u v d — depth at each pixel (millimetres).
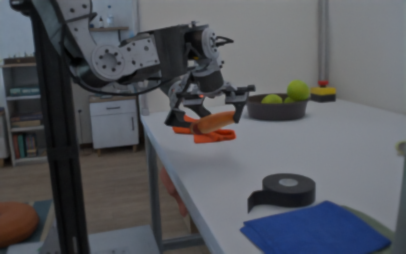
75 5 531
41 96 704
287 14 1430
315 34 1465
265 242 445
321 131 962
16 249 967
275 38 1436
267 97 1199
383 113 1117
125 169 2969
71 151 732
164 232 1938
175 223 2028
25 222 1913
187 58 688
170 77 621
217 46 673
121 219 2116
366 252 385
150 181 1385
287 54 1456
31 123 3239
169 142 948
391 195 548
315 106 1303
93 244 978
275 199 552
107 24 3523
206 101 1425
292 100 1145
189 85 840
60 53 559
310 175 665
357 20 1265
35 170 3096
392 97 1131
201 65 695
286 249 419
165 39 610
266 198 557
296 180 584
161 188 2529
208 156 812
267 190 555
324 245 414
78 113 3596
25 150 3334
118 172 2910
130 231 1035
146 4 1324
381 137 865
